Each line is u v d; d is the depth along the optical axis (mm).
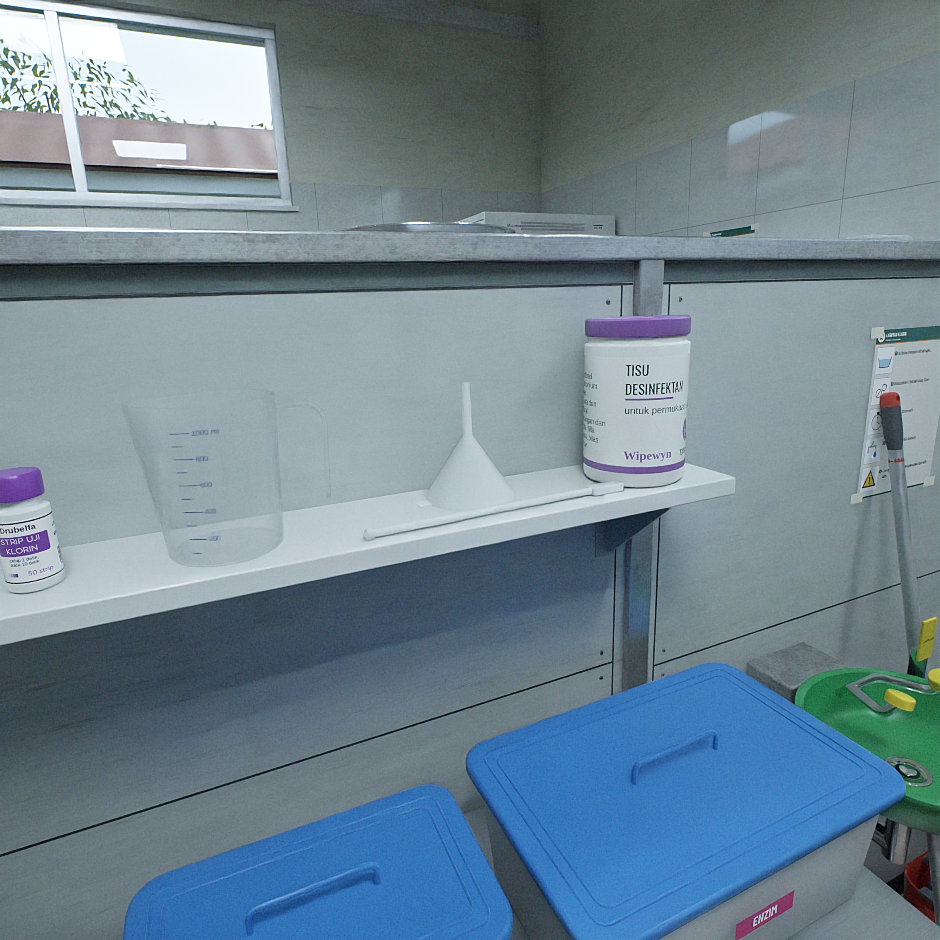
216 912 572
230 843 723
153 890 596
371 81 2661
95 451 579
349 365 661
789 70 1796
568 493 661
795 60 1775
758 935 620
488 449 753
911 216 1550
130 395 581
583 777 679
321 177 2660
